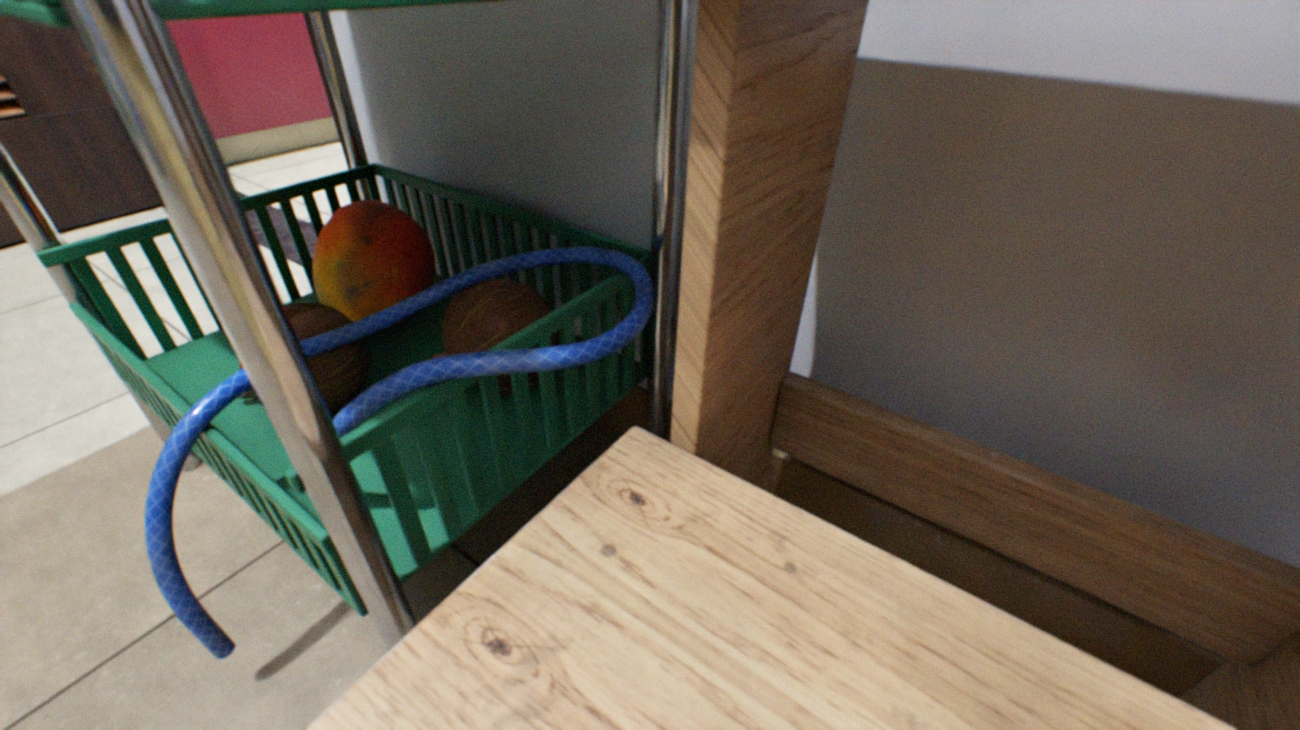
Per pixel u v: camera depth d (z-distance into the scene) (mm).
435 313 633
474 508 405
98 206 1180
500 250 662
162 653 469
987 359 392
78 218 1160
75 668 458
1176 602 333
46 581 520
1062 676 225
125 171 1197
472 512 409
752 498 297
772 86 237
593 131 499
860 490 510
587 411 502
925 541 489
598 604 247
